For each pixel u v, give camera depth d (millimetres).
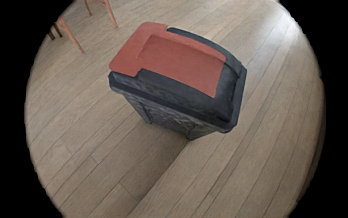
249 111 893
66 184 656
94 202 639
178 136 800
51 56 971
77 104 832
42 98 830
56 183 649
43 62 946
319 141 814
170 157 754
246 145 806
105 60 973
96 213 620
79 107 825
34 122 762
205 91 349
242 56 1078
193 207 667
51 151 711
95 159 721
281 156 791
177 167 737
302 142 834
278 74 1040
